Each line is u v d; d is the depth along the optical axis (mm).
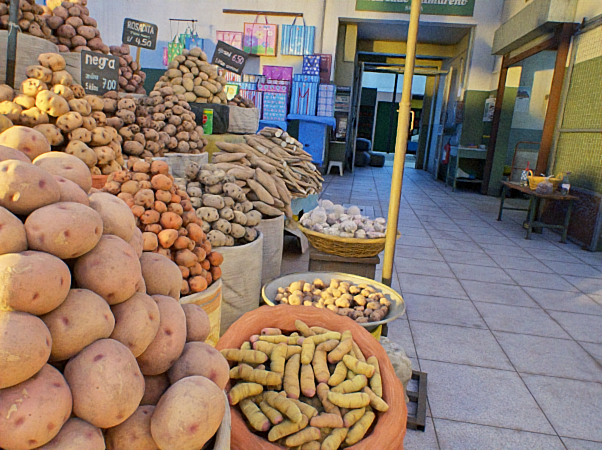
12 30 1845
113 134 1662
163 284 609
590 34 4549
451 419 1493
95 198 570
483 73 8196
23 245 443
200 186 1750
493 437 1419
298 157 3036
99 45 2653
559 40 5172
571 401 1656
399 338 2056
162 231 1195
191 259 1212
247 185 2188
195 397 488
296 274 1513
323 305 1269
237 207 1742
